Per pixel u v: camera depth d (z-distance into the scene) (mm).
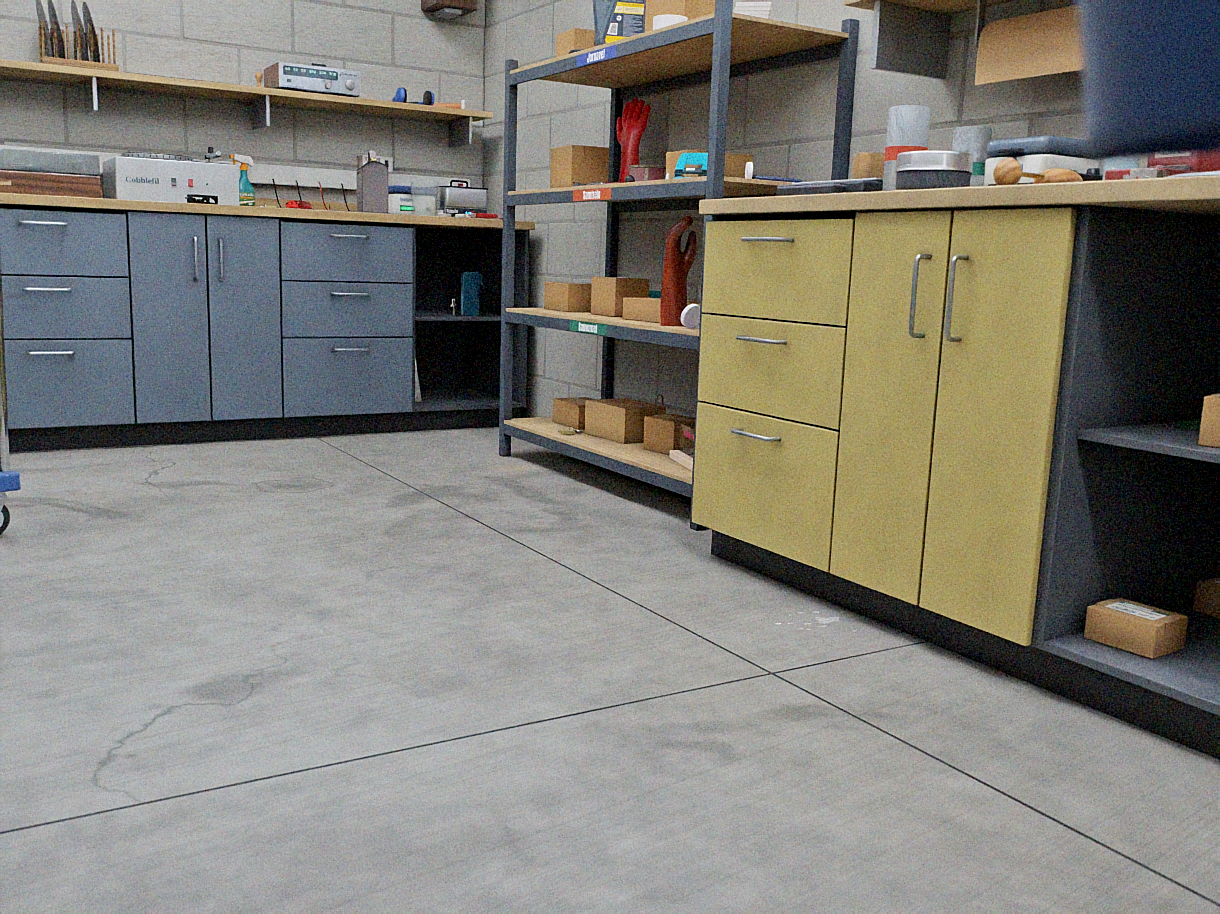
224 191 4270
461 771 1632
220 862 1369
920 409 2161
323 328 4398
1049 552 1951
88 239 3913
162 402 4133
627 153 3951
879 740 1790
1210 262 2041
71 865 1351
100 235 3930
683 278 3307
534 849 1424
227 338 4215
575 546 2933
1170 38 247
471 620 2309
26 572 2534
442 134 5179
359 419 4611
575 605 2433
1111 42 260
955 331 2074
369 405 4551
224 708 1826
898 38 2782
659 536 3072
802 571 2598
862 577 2328
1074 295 1876
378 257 4464
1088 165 2413
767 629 2318
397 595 2460
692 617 2379
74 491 3373
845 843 1466
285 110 4798
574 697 1922
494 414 4930
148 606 2326
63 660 2010
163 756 1647
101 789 1541
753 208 2534
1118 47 258
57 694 1858
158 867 1353
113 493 3364
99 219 3920
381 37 4957
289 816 1485
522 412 5121
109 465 3786
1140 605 2000
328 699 1877
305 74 4567
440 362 5352
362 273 4442
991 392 2012
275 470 3800
